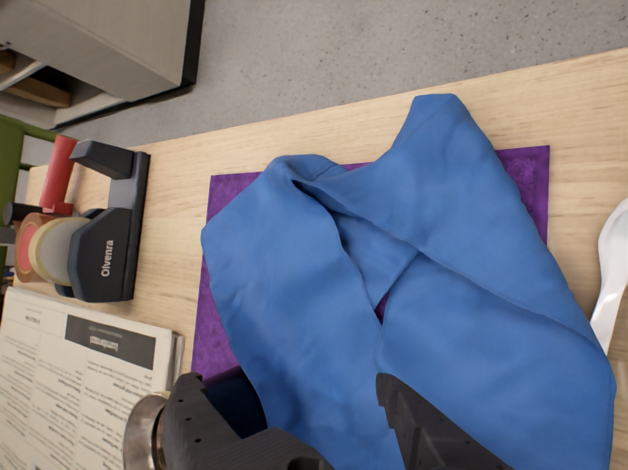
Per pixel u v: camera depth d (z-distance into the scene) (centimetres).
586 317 18.4
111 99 209.1
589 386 18.3
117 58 154.5
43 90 222.0
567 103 21.9
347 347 26.3
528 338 21.0
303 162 29.1
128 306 45.2
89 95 225.4
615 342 19.5
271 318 31.6
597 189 20.6
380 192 25.4
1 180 68.0
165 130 194.4
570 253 21.0
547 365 20.2
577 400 18.9
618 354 19.3
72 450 45.6
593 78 21.3
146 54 159.9
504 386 21.4
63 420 47.7
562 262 21.1
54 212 53.7
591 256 20.4
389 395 11.9
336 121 31.0
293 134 33.5
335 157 30.7
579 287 20.6
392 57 124.1
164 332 38.3
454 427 9.6
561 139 21.9
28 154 300.1
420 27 119.7
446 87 26.1
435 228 23.2
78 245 39.1
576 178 21.2
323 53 140.9
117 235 42.6
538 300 19.1
